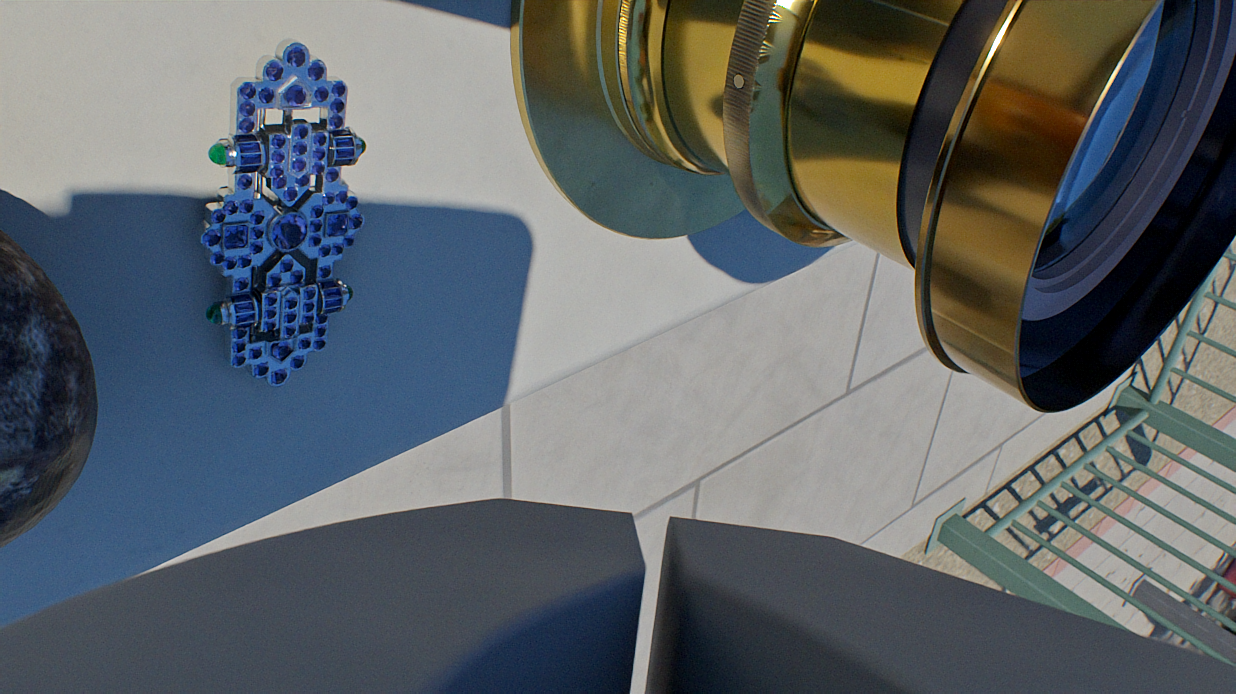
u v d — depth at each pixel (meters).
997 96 0.124
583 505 1.201
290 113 0.153
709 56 0.171
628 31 0.180
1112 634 0.056
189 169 0.151
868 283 1.388
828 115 0.155
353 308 0.183
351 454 0.200
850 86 0.151
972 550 2.006
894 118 0.146
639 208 0.215
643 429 1.206
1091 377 0.173
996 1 0.137
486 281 0.201
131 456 0.168
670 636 0.068
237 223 0.155
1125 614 3.991
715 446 1.332
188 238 0.157
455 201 0.187
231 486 0.185
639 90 0.187
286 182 0.157
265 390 0.179
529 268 0.207
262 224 0.158
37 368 0.117
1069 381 0.172
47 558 0.167
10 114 0.132
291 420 0.186
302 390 0.185
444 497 1.032
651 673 0.083
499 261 0.201
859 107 0.150
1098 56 0.117
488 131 0.184
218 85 0.148
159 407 0.167
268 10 0.148
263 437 0.184
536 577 0.053
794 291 1.276
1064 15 0.120
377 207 0.176
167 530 0.180
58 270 0.146
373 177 0.173
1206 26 0.159
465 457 1.024
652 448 1.238
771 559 0.067
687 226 0.229
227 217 0.153
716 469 1.368
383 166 0.173
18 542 0.162
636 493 1.263
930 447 1.829
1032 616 0.058
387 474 0.964
